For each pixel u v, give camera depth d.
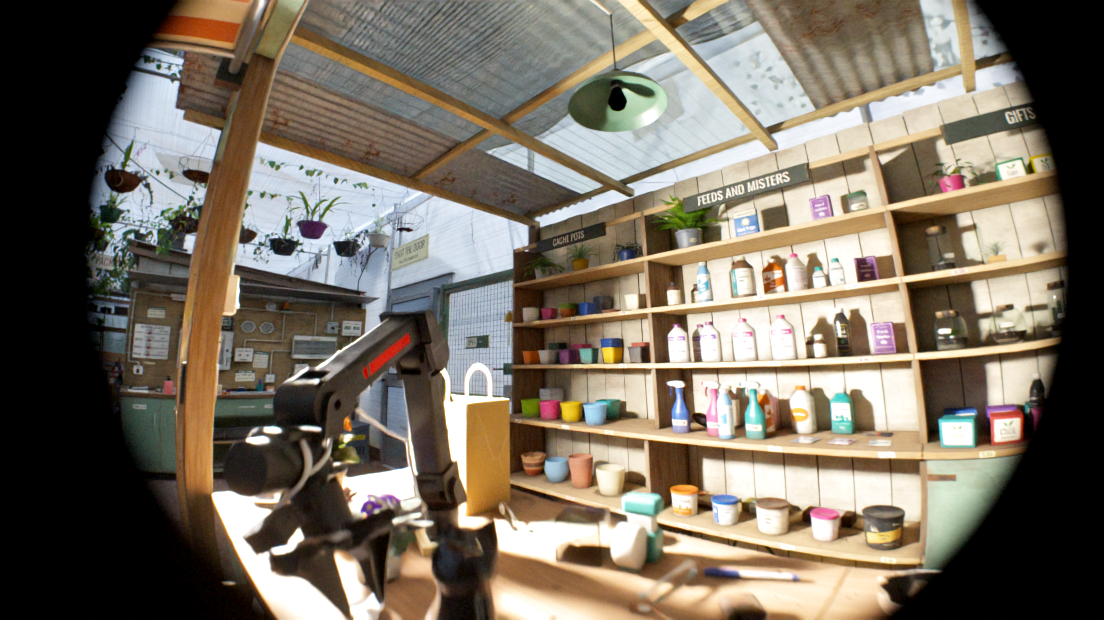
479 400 1.092
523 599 0.539
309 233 3.562
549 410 2.453
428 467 0.705
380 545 0.427
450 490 0.716
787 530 1.547
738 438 1.720
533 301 3.083
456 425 0.939
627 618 0.486
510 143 3.510
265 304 4.664
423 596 0.538
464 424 0.921
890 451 1.274
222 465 3.720
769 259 1.993
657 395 2.080
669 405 2.141
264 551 0.330
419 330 0.678
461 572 0.258
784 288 1.930
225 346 4.161
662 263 2.335
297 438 0.417
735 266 1.934
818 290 1.648
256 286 4.377
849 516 1.534
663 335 2.222
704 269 2.061
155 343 3.762
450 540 0.275
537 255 3.200
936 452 1.179
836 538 1.419
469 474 0.893
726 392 1.772
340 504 0.424
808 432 1.707
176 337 3.935
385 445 4.679
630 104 1.340
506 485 0.963
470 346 3.820
